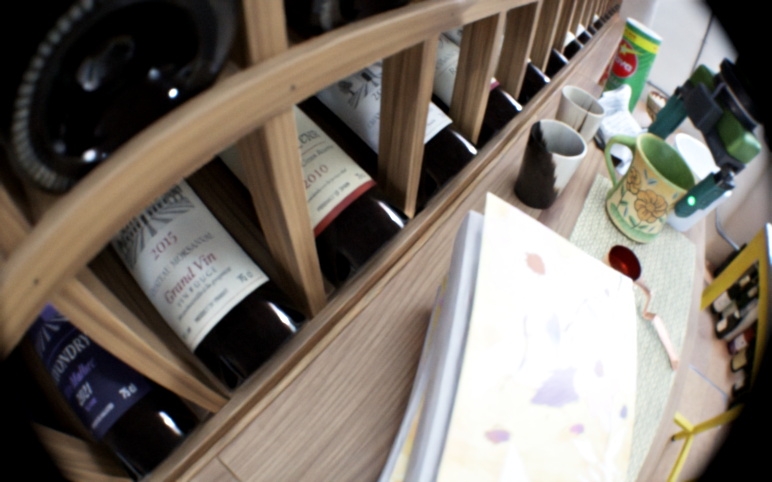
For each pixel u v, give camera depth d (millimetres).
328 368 262
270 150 139
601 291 186
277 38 108
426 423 139
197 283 189
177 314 188
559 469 123
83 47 63
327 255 243
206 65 90
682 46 1739
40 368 169
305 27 121
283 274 241
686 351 261
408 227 314
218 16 75
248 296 200
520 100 403
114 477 138
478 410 125
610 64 1245
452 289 176
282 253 212
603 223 353
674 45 1793
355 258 238
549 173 317
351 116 299
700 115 202
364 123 296
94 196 73
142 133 85
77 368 141
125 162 78
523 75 365
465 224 192
